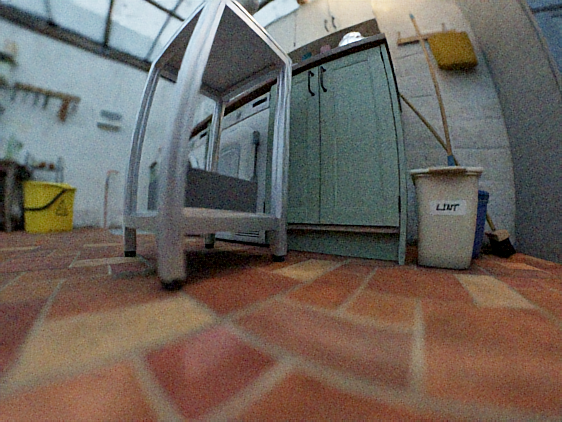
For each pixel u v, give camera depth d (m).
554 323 0.104
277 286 0.357
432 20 0.736
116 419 0.055
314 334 0.194
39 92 0.806
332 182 0.663
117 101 1.625
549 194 0.367
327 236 0.748
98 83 1.345
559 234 0.318
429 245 0.473
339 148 0.649
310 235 0.793
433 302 0.249
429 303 0.248
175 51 0.424
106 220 1.742
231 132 0.989
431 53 0.807
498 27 0.376
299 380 0.123
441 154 0.875
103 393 0.068
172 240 0.291
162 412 0.074
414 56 0.877
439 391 0.089
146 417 0.065
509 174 0.642
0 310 0.080
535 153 0.421
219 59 0.538
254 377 0.124
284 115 0.563
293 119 0.766
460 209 0.410
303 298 0.301
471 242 0.398
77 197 1.413
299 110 0.747
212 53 0.501
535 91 0.329
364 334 0.188
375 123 0.567
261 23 1.437
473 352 0.118
